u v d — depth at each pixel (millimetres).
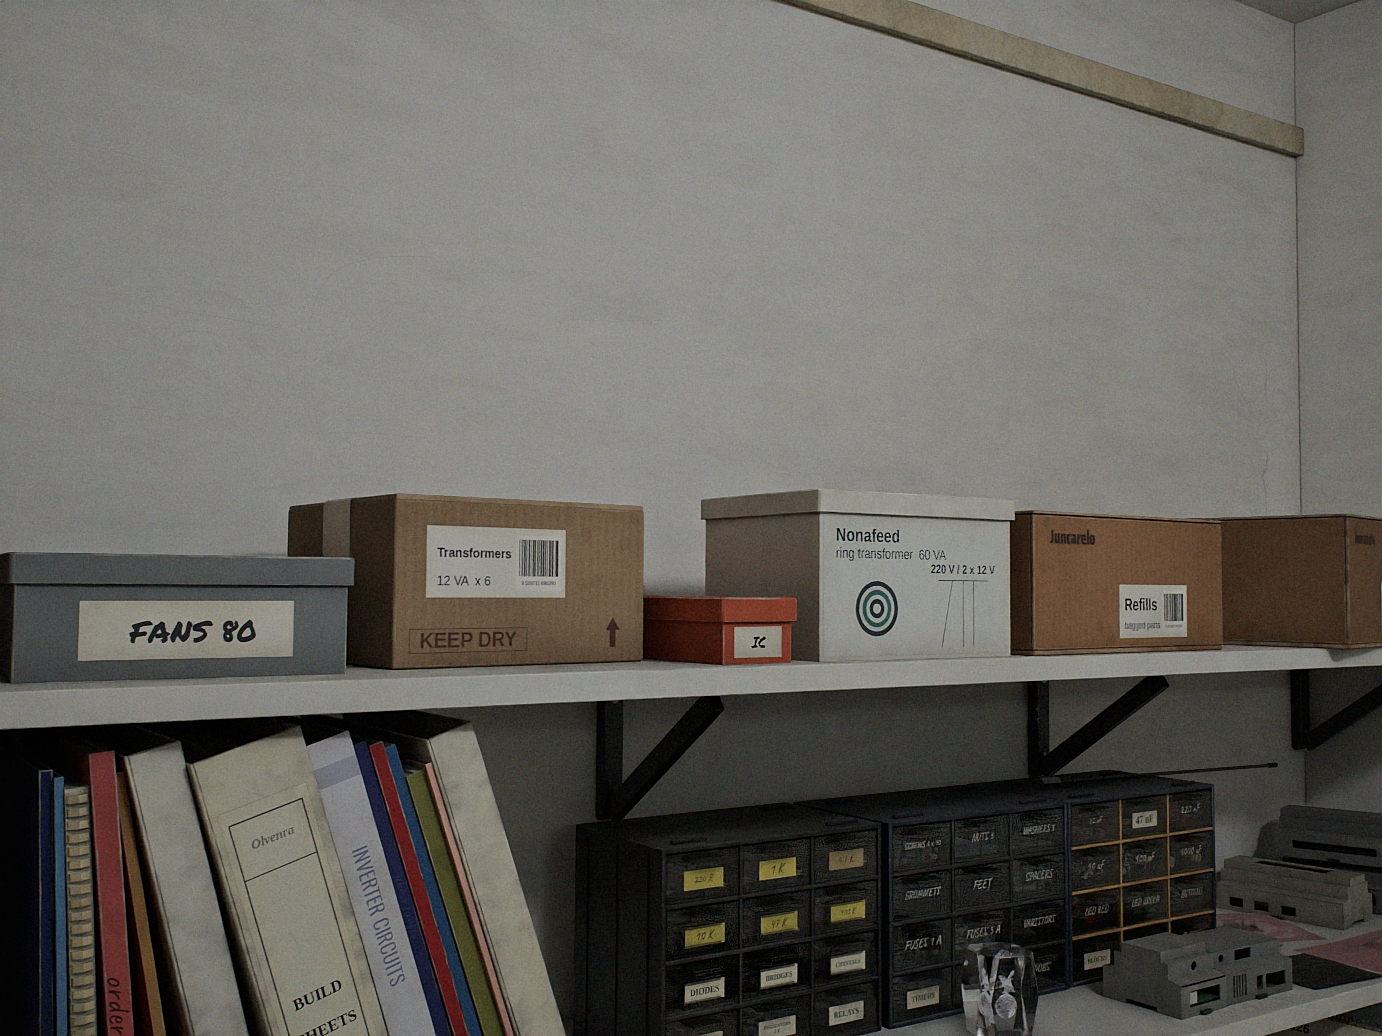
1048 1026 1286
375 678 850
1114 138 1797
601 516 1043
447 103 1269
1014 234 1685
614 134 1369
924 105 1608
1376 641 1447
